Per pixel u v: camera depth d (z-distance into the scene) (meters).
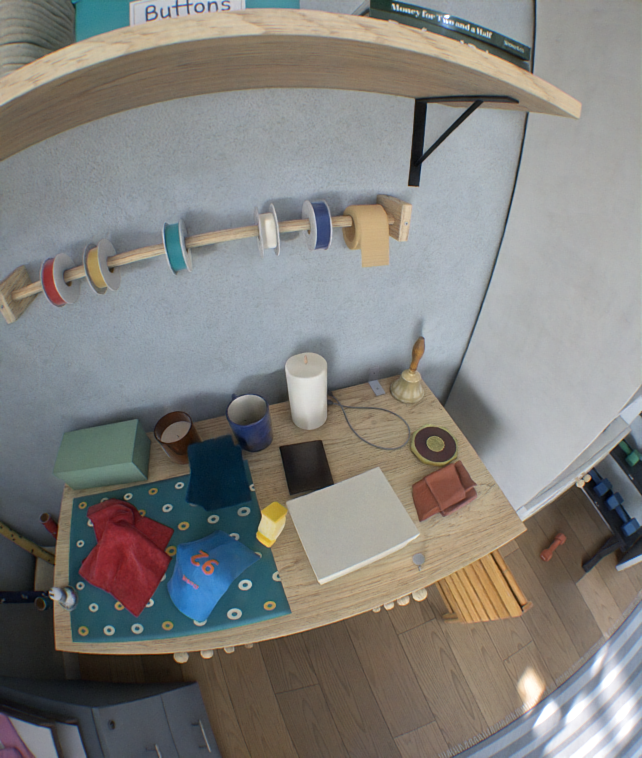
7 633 0.429
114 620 0.317
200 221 0.389
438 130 0.382
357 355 0.680
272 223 0.356
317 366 0.541
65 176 0.264
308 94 0.306
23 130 0.140
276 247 0.386
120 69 0.113
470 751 0.476
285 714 0.675
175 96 0.244
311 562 0.357
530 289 0.523
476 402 0.778
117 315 0.434
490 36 0.153
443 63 0.154
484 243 0.570
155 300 0.444
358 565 0.368
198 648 0.311
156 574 0.386
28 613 0.588
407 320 0.655
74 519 0.437
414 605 1.015
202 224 0.393
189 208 0.370
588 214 0.347
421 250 0.541
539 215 0.444
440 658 0.830
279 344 0.591
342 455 0.579
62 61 0.075
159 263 0.408
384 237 0.398
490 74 0.155
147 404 0.579
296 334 0.588
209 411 0.652
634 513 0.975
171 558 0.411
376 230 0.390
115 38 0.081
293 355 0.622
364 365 0.710
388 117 0.353
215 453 0.511
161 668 0.756
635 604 0.758
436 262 0.570
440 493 0.486
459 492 0.482
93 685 0.512
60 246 0.323
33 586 0.696
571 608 0.868
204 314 0.494
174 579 0.354
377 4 0.133
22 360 0.401
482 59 0.144
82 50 0.076
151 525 0.451
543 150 0.373
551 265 0.457
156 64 0.126
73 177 0.271
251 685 0.761
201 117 0.288
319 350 0.635
